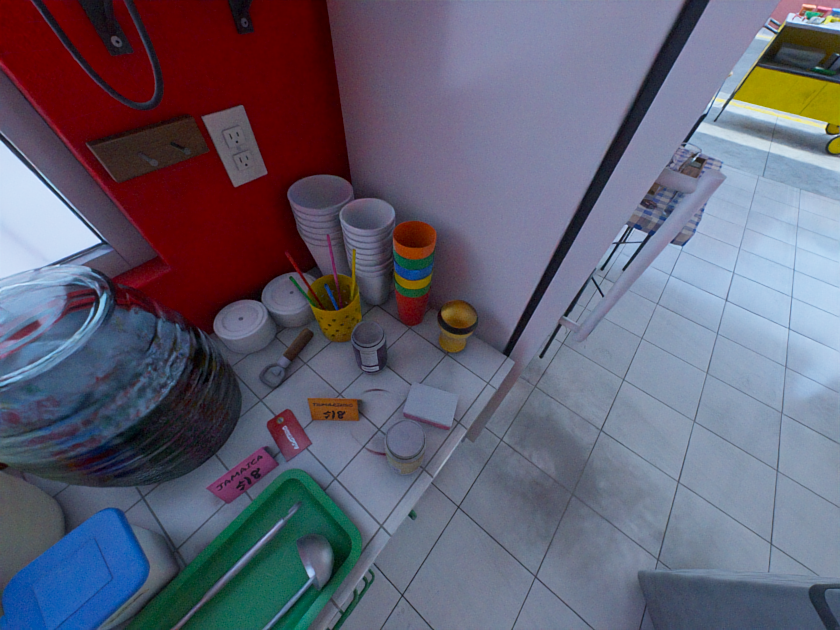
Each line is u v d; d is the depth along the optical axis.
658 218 1.188
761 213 2.606
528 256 0.527
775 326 1.864
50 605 0.335
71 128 0.380
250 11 0.453
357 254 0.608
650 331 1.798
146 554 0.398
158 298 0.568
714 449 1.408
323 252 0.680
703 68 0.280
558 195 0.432
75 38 0.348
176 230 0.531
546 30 0.333
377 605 1.043
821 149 3.445
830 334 1.847
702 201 0.366
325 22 0.538
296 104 0.574
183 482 0.518
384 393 0.629
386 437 0.467
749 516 1.253
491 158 0.462
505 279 0.593
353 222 0.632
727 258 2.228
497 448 1.366
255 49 0.481
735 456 1.393
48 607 0.334
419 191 0.595
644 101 0.327
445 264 0.680
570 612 1.055
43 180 0.434
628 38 0.298
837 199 2.803
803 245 2.365
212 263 0.612
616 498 1.270
